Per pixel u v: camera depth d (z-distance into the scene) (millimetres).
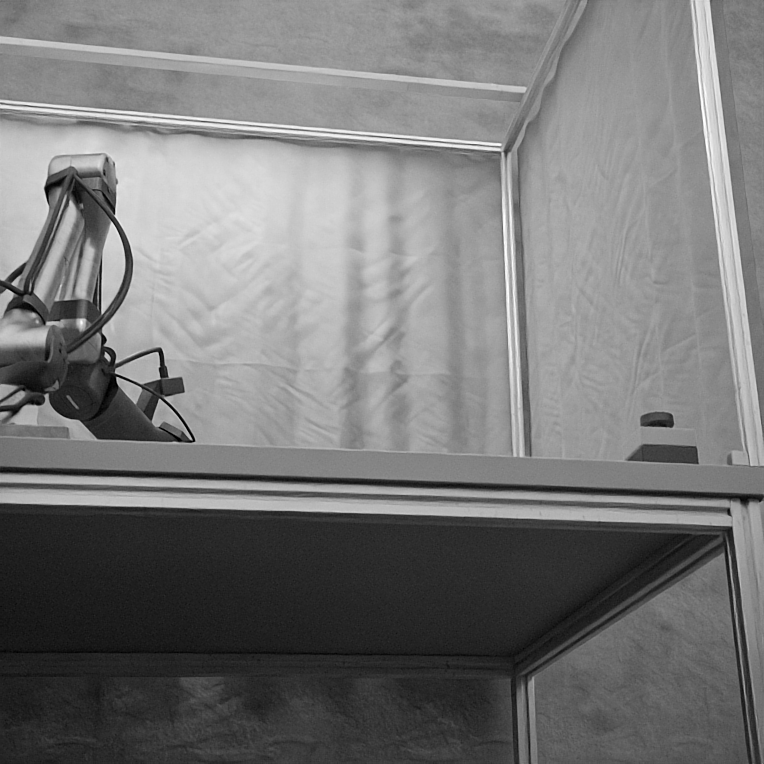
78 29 2902
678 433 1573
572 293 2444
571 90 2517
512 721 2417
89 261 1752
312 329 2698
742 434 1562
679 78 1949
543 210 2706
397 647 2331
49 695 2342
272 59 2964
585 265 2353
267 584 1875
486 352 2748
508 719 2469
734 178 1724
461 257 2831
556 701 2499
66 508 1386
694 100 1904
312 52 2991
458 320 2766
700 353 1786
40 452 1385
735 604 1495
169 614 2039
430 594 1956
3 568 1752
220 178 2792
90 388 1695
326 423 2609
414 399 2677
